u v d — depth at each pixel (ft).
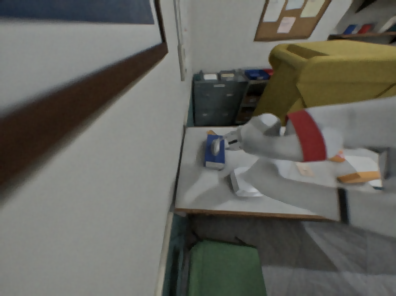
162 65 1.127
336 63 1.987
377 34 4.058
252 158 2.009
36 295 0.263
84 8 0.340
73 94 0.286
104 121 0.445
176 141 1.880
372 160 1.868
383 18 3.978
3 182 0.185
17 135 0.198
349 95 2.375
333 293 2.694
